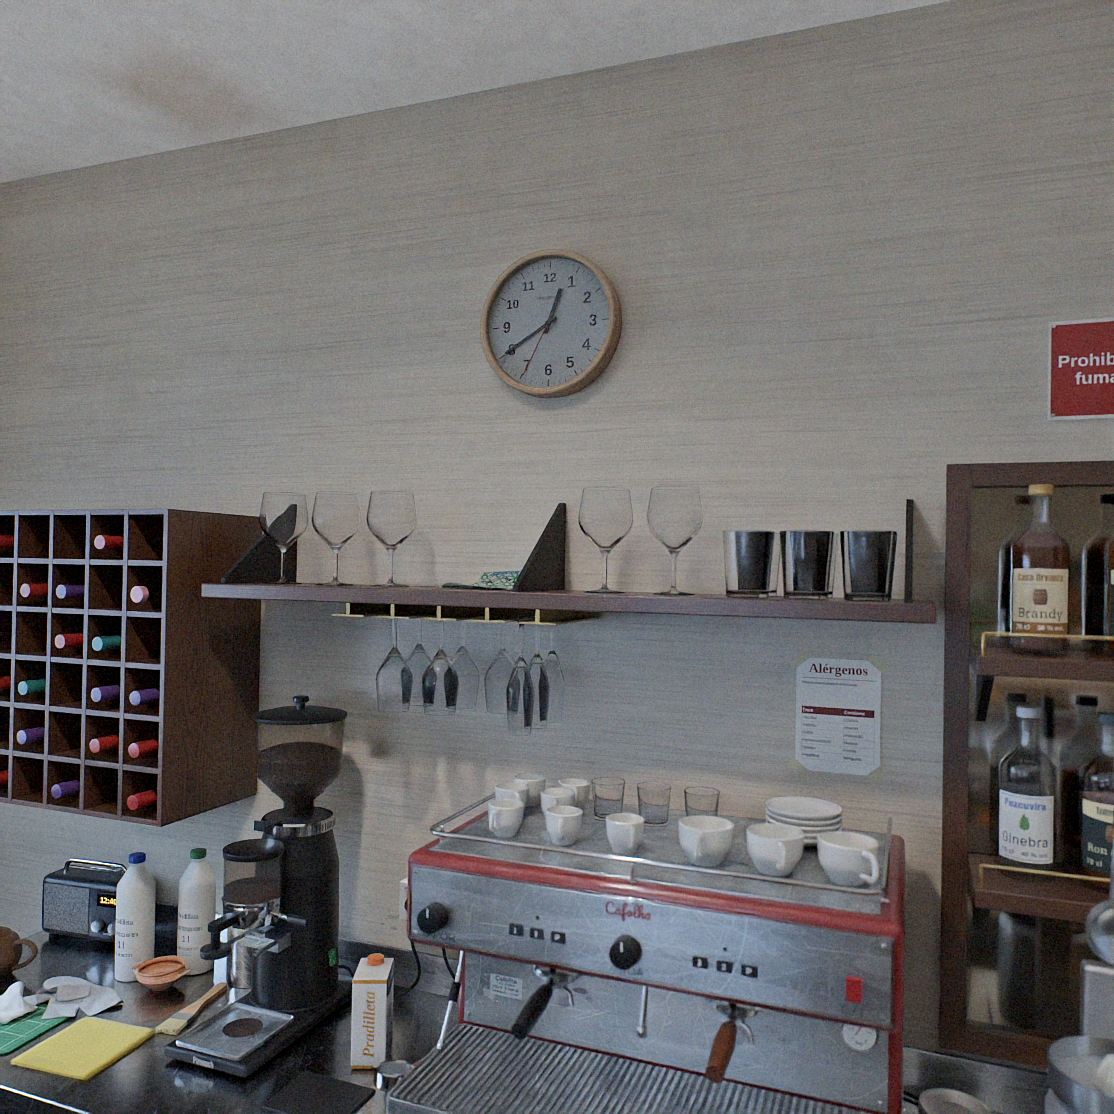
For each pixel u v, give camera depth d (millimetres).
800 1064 1406
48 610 2023
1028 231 1601
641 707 1839
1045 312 1589
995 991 1588
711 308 1802
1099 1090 1238
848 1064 1380
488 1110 1353
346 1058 1716
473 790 1972
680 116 1832
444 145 2026
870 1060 1369
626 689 1851
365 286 2094
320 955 1854
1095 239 1563
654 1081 1483
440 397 2019
